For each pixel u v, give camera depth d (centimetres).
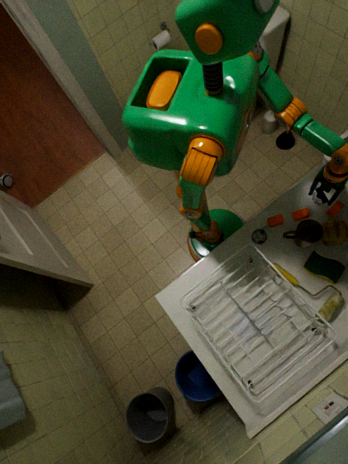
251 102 69.4
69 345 174.0
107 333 188.0
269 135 208.7
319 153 195.8
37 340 150.4
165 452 132.0
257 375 86.1
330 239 87.2
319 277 91.1
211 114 62.5
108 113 197.6
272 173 198.7
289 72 172.9
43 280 203.5
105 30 153.7
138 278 195.5
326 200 91.8
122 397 173.2
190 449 107.4
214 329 93.0
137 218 210.6
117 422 161.1
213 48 45.2
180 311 97.3
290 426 65.6
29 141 260.9
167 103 70.0
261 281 94.6
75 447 121.2
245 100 65.9
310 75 161.0
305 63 158.4
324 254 93.0
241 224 173.2
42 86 281.7
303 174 193.5
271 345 87.9
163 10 164.8
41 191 238.8
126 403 171.6
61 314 192.1
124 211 214.9
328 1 125.1
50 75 284.4
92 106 183.0
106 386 177.3
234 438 84.8
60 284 207.1
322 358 83.7
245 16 41.3
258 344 88.8
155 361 175.8
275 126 203.4
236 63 65.7
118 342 184.5
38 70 291.2
